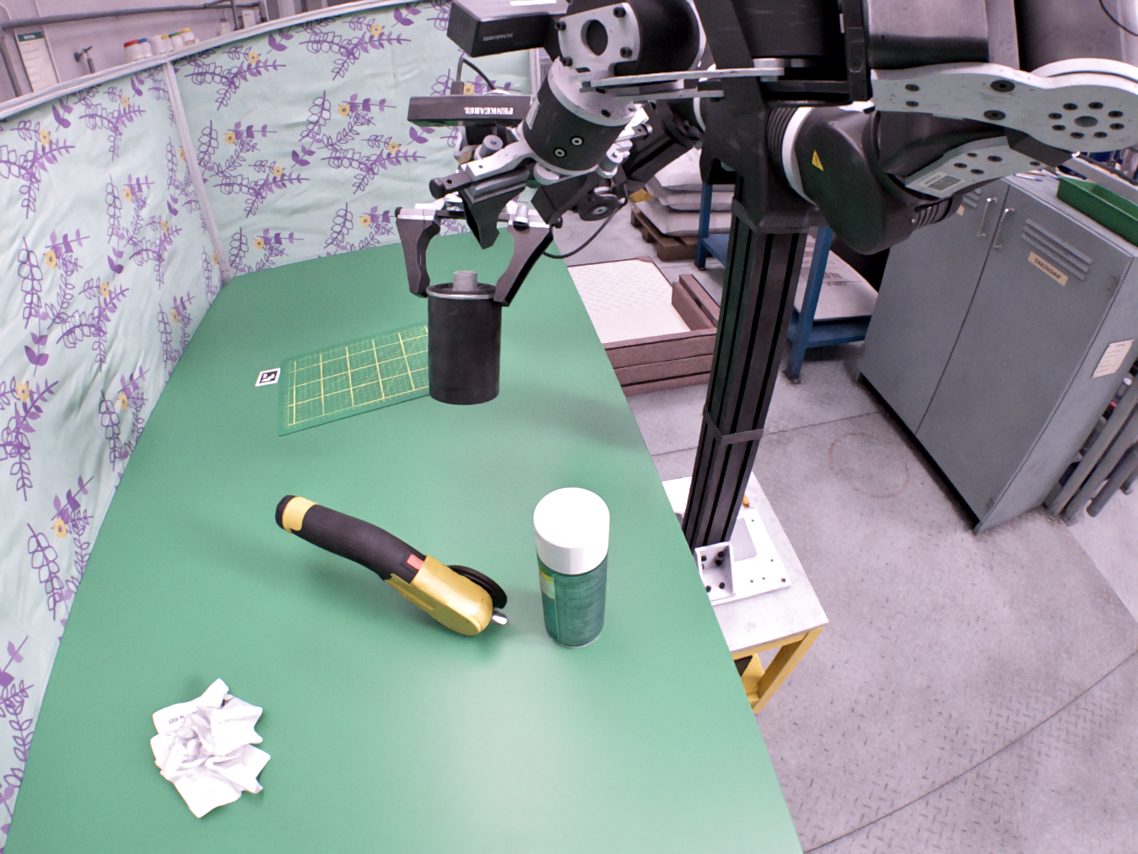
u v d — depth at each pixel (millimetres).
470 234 1325
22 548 490
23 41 992
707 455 747
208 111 988
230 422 837
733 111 215
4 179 478
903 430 1785
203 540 656
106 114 702
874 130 286
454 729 484
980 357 1312
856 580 1367
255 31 889
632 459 745
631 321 2196
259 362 963
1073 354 979
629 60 228
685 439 1812
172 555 635
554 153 308
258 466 759
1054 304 1013
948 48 143
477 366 553
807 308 1807
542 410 826
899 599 1304
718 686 505
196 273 1094
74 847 337
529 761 459
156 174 901
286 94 1016
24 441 524
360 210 1242
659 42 227
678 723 480
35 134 528
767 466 1704
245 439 804
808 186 390
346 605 590
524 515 682
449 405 843
